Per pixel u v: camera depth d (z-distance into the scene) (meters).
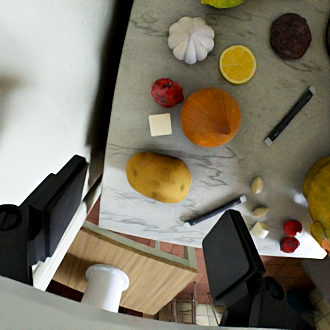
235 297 0.066
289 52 0.198
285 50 0.198
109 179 0.287
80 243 0.428
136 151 0.269
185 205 0.300
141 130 0.257
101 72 0.241
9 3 0.072
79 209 0.297
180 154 0.268
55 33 0.118
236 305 0.064
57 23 0.116
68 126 0.189
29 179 0.136
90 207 0.347
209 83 0.231
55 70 0.136
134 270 0.456
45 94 0.133
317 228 0.206
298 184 0.280
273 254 0.342
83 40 0.164
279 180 0.278
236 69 0.219
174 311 1.406
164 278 0.464
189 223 0.308
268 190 0.285
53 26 0.113
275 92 0.229
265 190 0.285
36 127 0.132
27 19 0.087
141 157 0.235
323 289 1.227
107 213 0.312
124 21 0.264
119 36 0.266
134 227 0.321
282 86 0.225
